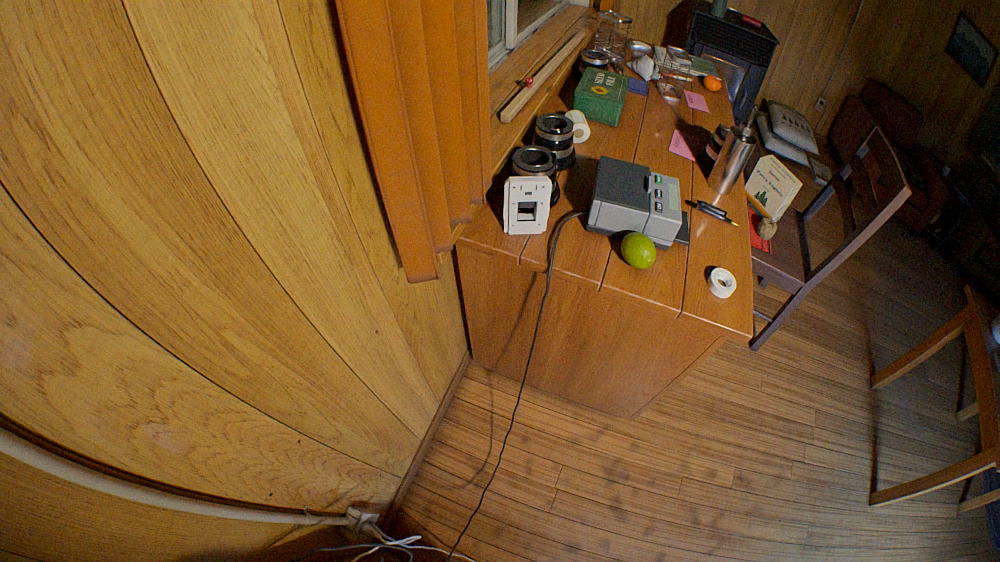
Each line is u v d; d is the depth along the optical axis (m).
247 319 0.341
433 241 0.558
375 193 0.508
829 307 1.451
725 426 1.173
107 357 0.181
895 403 1.111
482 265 0.784
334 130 0.383
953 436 0.904
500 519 1.032
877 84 1.635
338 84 0.358
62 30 0.076
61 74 0.091
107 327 0.179
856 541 0.798
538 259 0.675
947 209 1.617
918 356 0.898
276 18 0.244
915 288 1.508
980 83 0.885
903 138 1.620
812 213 1.126
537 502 1.062
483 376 1.314
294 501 0.495
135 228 0.192
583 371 0.994
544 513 1.042
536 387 1.275
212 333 0.297
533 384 1.219
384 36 0.269
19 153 0.079
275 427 0.423
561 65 0.982
